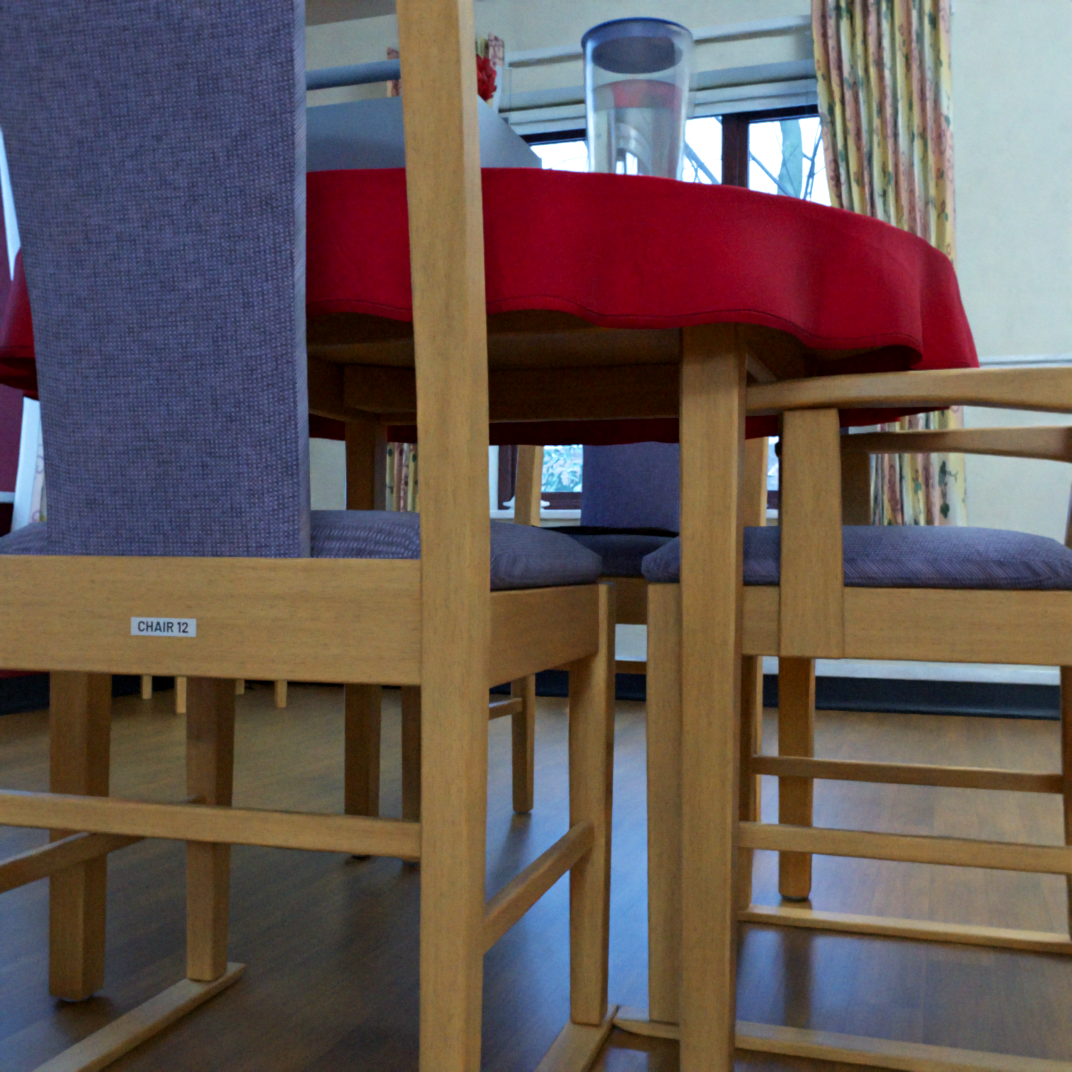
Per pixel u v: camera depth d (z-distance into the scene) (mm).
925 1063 1096
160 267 819
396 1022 1206
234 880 1728
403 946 1443
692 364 1047
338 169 966
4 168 3366
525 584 932
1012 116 3682
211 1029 1183
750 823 1164
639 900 1648
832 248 1052
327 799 2312
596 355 1674
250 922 1530
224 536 833
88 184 824
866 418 1669
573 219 950
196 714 1281
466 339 766
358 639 804
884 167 3700
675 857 1173
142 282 825
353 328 1166
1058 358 3607
